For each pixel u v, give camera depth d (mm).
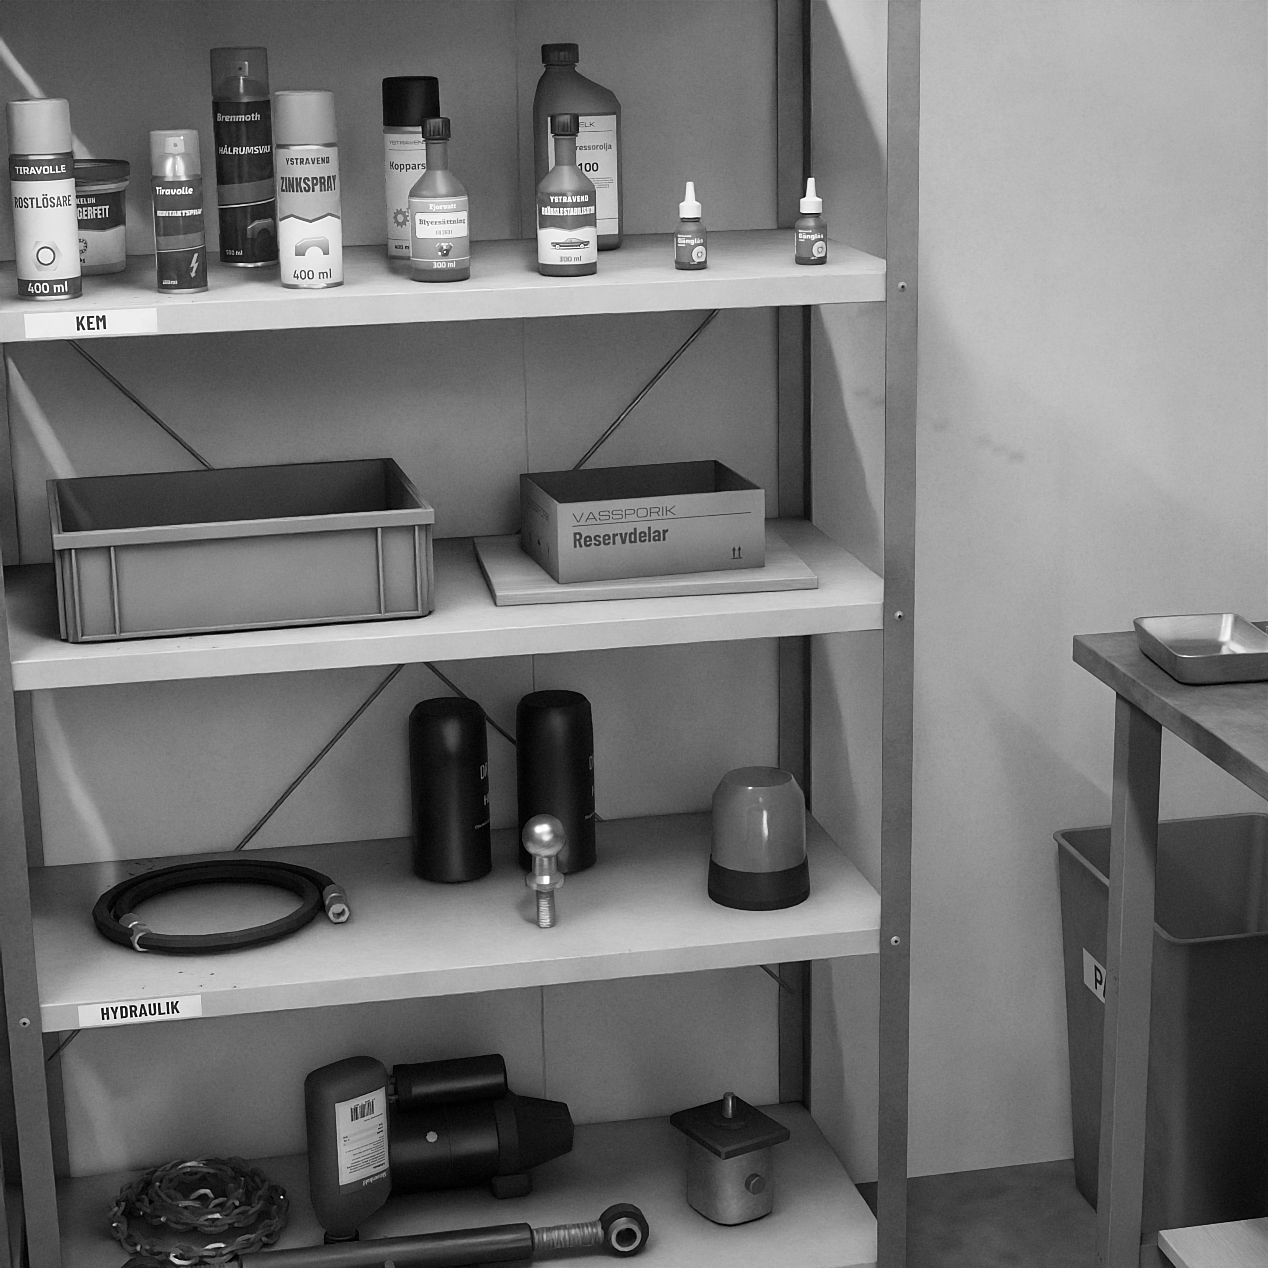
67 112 2599
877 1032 3469
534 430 3165
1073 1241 3353
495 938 2911
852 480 3265
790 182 3139
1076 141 3213
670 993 3393
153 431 3071
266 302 2607
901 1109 2983
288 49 2992
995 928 3466
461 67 3037
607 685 3267
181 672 2685
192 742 3176
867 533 3287
